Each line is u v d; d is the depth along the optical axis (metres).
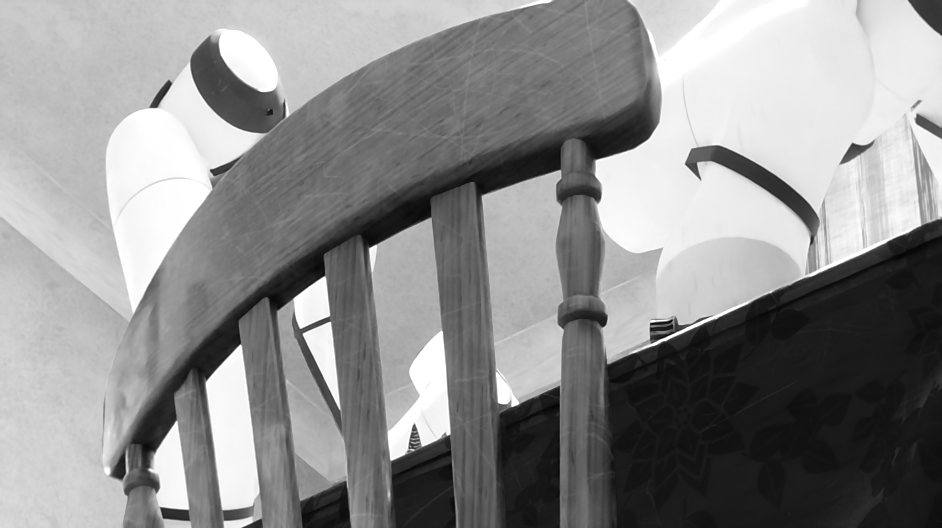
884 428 0.849
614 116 0.865
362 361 0.934
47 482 3.795
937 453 0.794
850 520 0.830
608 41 0.882
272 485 0.970
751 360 0.920
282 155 1.009
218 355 1.040
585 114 0.873
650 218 1.363
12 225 3.913
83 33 3.606
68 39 3.622
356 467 0.922
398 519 1.046
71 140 3.843
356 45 3.574
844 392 0.873
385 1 3.481
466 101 0.919
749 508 0.877
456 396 0.888
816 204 1.290
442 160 0.916
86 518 3.860
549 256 4.008
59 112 3.781
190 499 1.037
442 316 0.904
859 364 0.875
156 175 1.751
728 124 1.277
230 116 1.836
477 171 0.905
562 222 0.863
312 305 1.920
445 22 3.510
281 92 1.884
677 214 1.355
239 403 1.592
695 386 0.937
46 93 3.742
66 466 3.854
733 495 0.887
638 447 0.944
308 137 0.995
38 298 3.925
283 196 0.997
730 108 1.283
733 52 1.306
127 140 1.785
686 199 1.344
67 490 3.837
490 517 0.858
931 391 0.834
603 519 0.804
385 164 0.942
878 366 0.868
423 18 3.507
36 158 3.894
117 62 3.659
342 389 0.940
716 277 1.226
